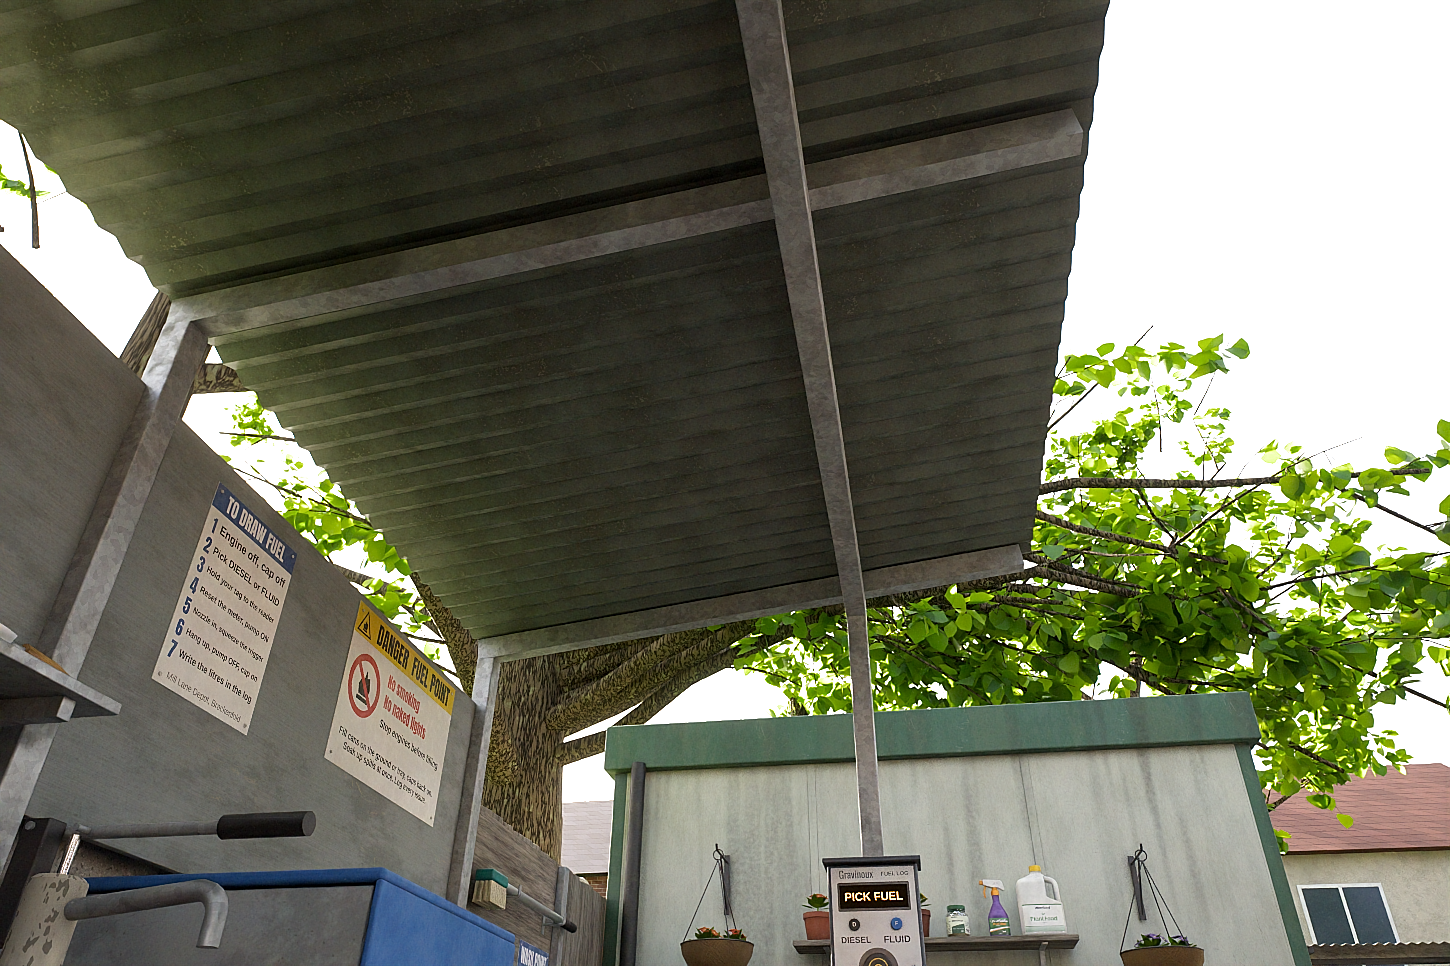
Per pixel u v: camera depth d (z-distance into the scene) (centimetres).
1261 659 495.1
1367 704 544.7
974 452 272.1
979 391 250.3
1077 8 167.7
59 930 108.9
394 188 183.7
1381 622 583.0
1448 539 472.4
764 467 267.7
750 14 146.6
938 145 184.2
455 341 216.5
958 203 200.2
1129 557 597.5
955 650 659.3
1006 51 173.8
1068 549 588.1
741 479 271.2
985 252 212.1
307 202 184.6
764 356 230.9
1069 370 548.4
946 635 568.4
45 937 107.7
